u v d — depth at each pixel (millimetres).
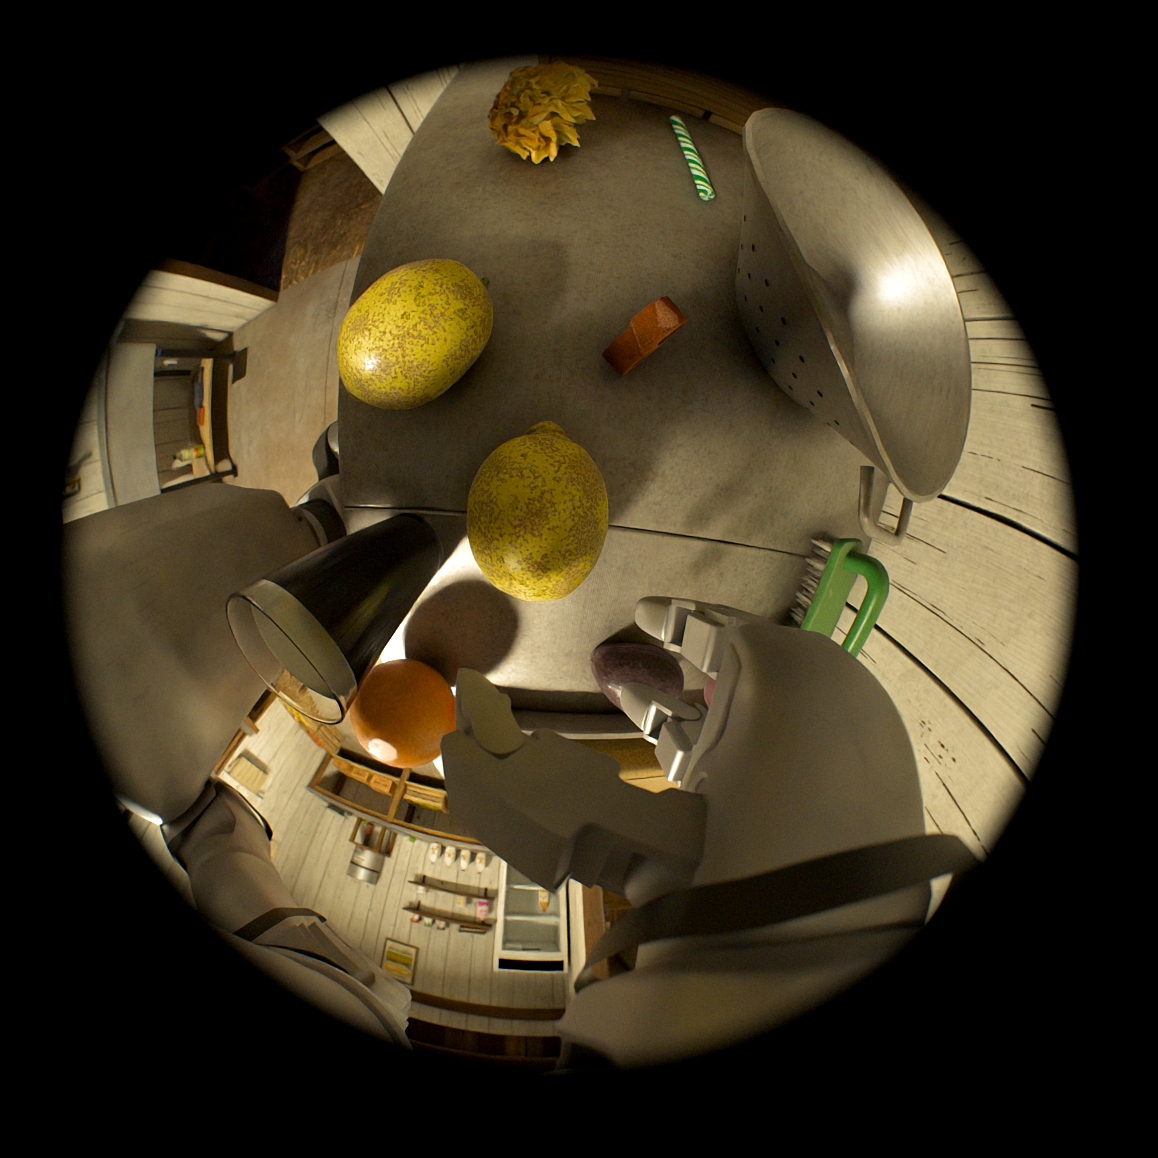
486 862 1692
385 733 138
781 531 183
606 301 115
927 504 111
